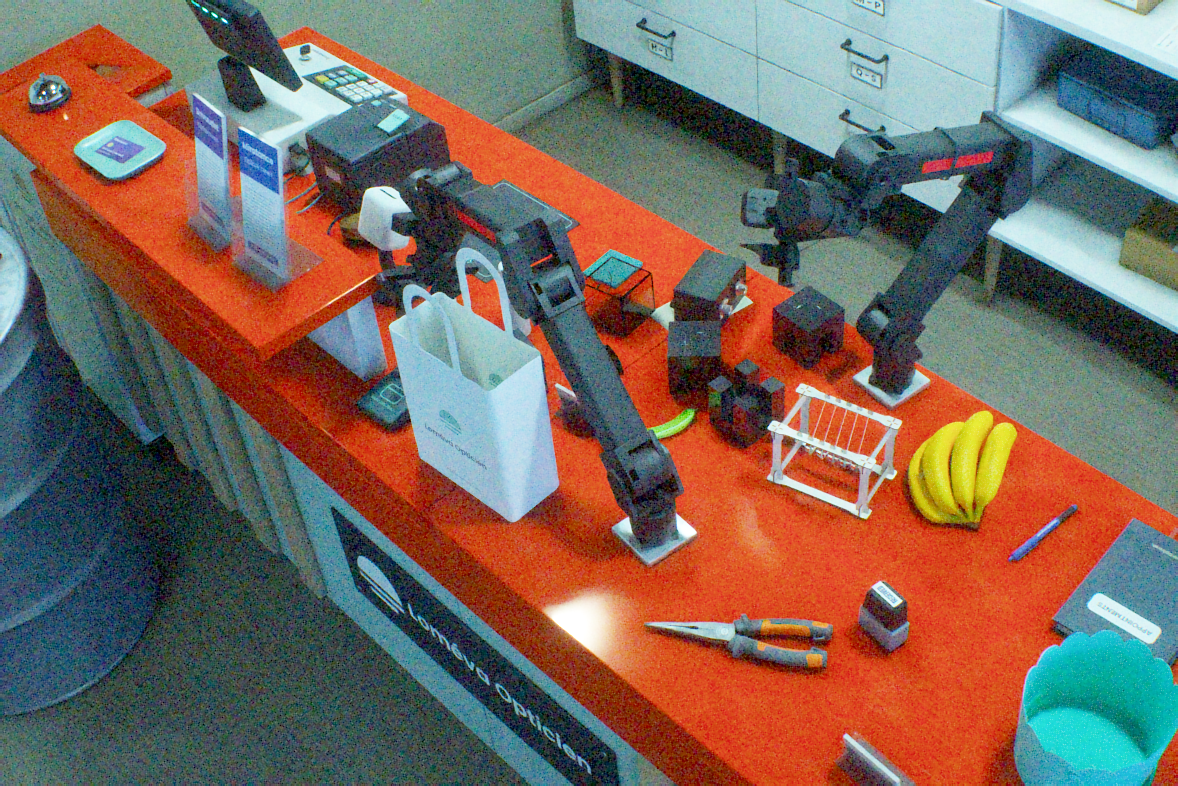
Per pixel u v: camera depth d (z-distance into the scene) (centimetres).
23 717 285.4
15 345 246.5
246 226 209.5
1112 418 318.9
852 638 175.4
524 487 192.6
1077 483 189.7
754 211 179.7
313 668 289.8
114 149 239.2
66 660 282.6
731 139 412.8
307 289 206.3
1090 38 276.5
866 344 213.9
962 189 190.7
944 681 169.2
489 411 180.1
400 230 211.0
